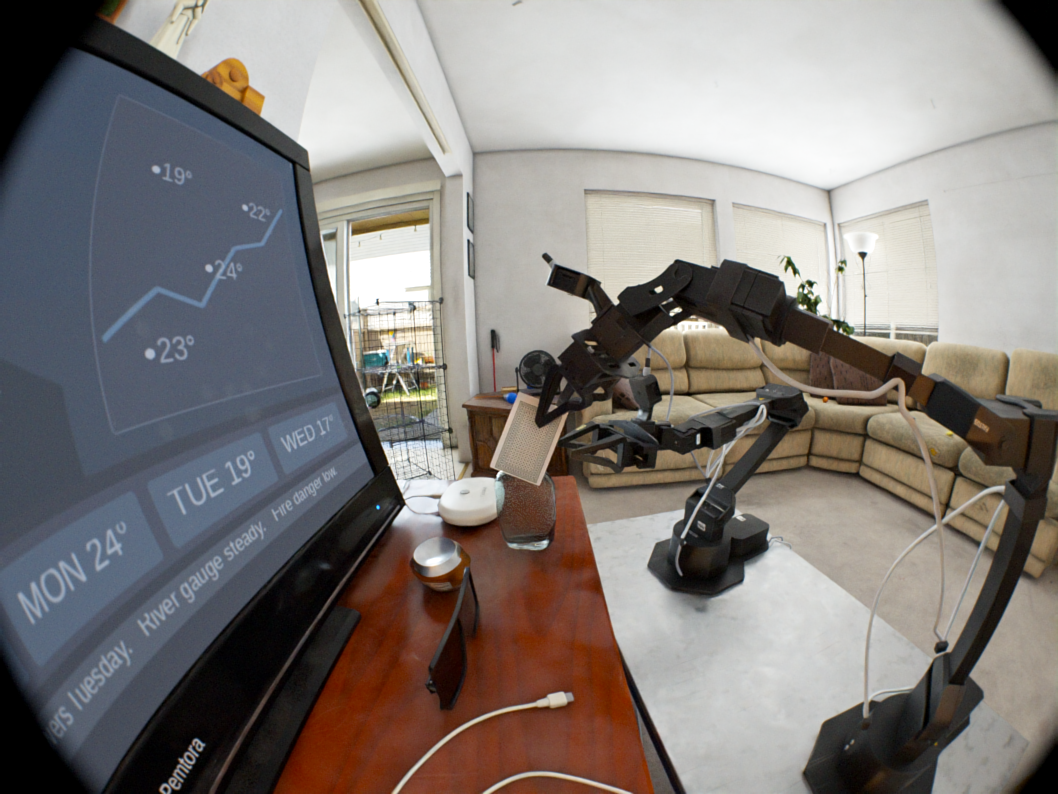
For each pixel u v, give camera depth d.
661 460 1.929
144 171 0.128
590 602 0.362
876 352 0.194
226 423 0.242
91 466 0.096
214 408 0.230
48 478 0.057
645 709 0.367
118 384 0.129
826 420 1.876
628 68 1.398
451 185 2.129
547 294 2.695
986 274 1.092
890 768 0.118
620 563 0.712
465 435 2.495
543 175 2.490
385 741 0.182
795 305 0.244
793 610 0.493
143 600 0.107
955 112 0.674
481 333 2.734
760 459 0.661
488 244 2.592
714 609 0.541
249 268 0.298
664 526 0.846
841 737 0.224
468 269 2.388
